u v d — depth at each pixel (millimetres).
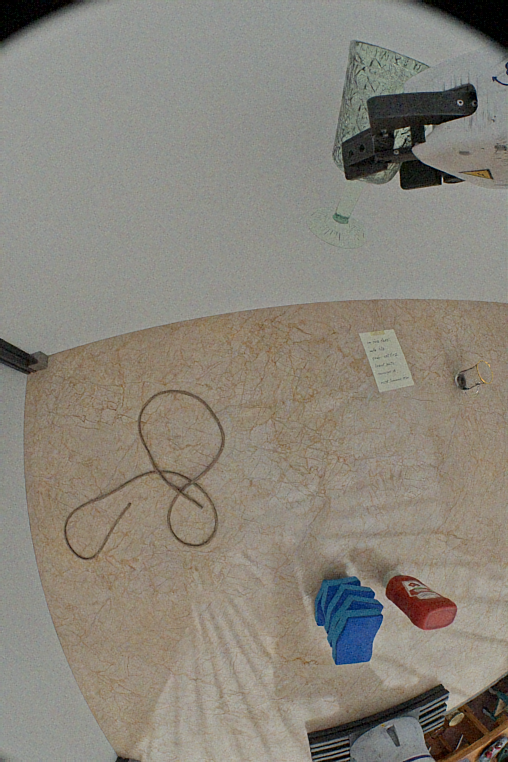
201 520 433
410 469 452
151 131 151
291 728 298
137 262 332
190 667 351
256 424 476
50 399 488
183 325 526
